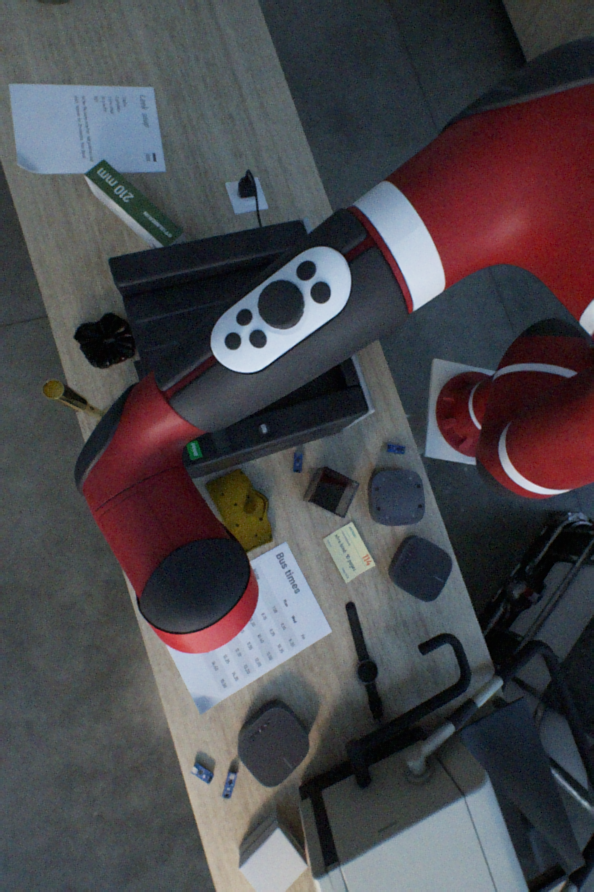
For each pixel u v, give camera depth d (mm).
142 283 616
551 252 236
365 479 861
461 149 235
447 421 906
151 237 801
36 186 822
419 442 1133
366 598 830
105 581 1608
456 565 872
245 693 767
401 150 2107
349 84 2103
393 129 2115
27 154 825
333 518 839
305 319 262
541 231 234
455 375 944
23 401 1641
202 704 747
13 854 1447
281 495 827
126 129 868
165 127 886
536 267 255
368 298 258
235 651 773
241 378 280
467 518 1906
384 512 827
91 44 881
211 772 733
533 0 2060
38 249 806
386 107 2125
